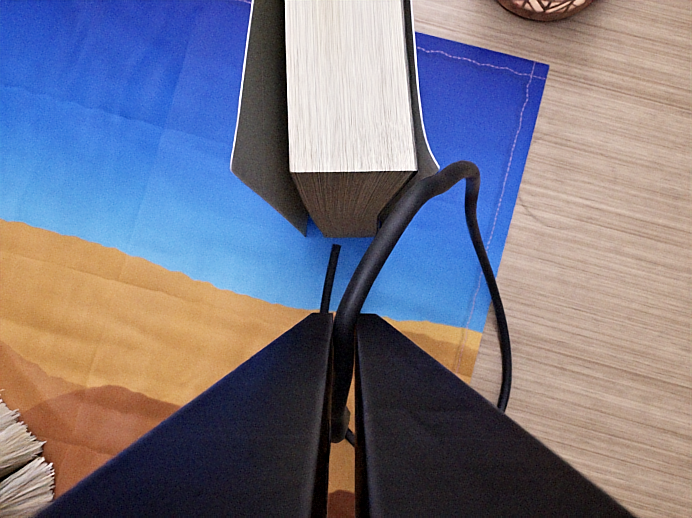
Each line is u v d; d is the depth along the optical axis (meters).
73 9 0.315
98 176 0.309
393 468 0.053
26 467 0.287
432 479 0.051
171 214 0.308
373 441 0.059
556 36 0.316
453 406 0.070
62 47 0.313
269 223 0.308
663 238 0.309
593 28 0.316
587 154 0.312
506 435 0.061
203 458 0.055
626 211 0.310
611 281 0.307
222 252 0.307
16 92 0.312
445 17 0.316
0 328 0.304
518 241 0.309
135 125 0.311
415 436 0.060
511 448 0.058
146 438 0.059
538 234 0.309
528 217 0.309
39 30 0.314
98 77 0.312
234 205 0.308
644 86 0.314
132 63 0.313
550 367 0.304
